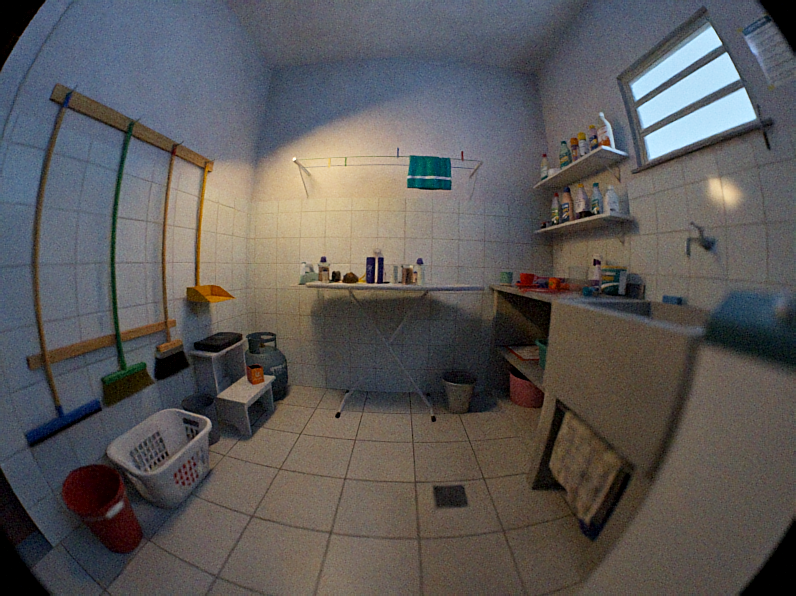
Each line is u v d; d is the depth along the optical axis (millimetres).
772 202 245
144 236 932
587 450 633
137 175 824
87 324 611
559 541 599
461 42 1584
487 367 2016
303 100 1889
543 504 817
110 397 647
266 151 1928
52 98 239
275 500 857
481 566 571
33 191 303
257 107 1781
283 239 1976
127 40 453
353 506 889
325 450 1269
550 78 1605
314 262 1984
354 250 1972
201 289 1377
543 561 531
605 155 1084
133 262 875
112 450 572
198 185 1294
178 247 1189
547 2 966
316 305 2008
